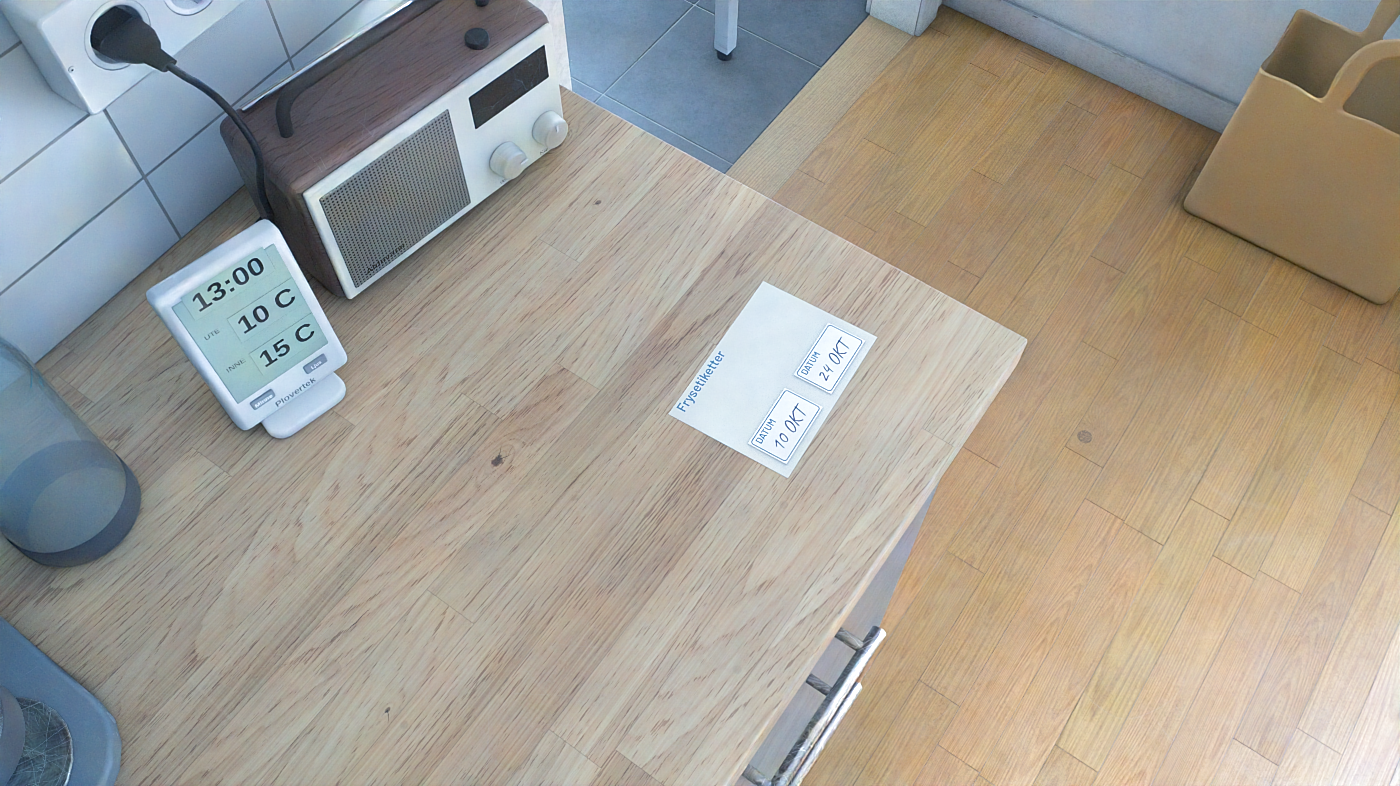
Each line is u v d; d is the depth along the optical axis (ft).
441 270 3.065
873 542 2.688
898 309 3.010
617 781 2.419
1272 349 6.463
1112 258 6.769
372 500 2.734
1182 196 7.001
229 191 3.166
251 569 2.647
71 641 2.561
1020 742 5.386
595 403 2.867
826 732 3.337
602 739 2.461
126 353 2.932
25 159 2.592
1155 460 6.116
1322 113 5.939
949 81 7.462
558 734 2.466
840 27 7.699
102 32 2.449
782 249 3.104
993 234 6.852
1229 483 6.052
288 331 2.698
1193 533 5.911
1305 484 6.051
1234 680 5.536
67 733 2.384
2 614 2.591
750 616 2.598
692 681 2.524
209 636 2.568
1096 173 7.087
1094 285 6.673
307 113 2.721
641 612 2.601
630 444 2.811
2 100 2.473
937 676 5.538
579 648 2.559
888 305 3.016
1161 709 5.465
